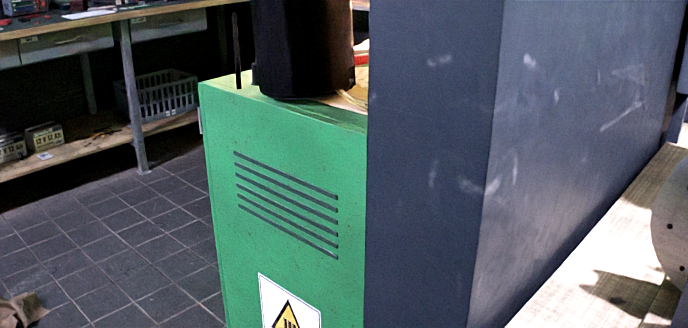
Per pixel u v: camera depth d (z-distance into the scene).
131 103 2.640
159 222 2.342
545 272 0.711
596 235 0.772
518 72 0.466
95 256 2.086
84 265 2.026
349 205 0.738
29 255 2.077
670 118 1.183
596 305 0.624
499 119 0.463
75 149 2.605
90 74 3.017
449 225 0.522
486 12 0.427
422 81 0.493
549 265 0.716
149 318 1.755
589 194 0.773
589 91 0.638
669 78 1.045
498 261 0.559
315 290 0.858
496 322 0.616
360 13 2.843
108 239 2.205
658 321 0.574
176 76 3.260
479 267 0.524
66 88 3.007
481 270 0.531
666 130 1.181
